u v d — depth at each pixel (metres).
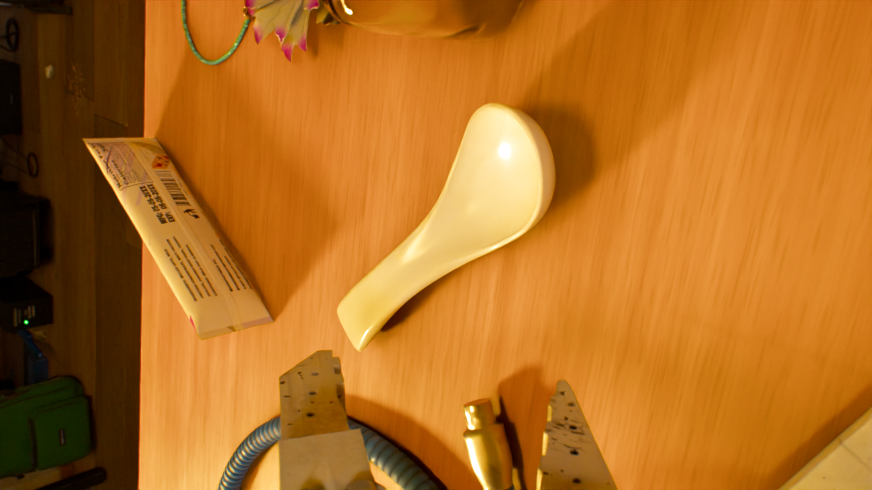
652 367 0.256
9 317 2.393
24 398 2.267
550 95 0.269
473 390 0.312
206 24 0.407
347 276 0.356
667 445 0.256
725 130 0.230
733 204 0.231
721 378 0.241
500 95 0.284
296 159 0.370
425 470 0.337
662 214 0.247
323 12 0.324
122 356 2.201
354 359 0.360
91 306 2.299
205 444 0.466
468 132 0.275
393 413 0.347
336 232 0.357
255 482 0.433
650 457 0.261
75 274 2.347
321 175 0.359
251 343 0.418
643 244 0.253
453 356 0.317
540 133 0.244
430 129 0.310
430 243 0.302
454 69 0.297
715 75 0.230
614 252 0.260
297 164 0.370
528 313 0.288
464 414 0.298
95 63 2.078
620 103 0.252
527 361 0.292
